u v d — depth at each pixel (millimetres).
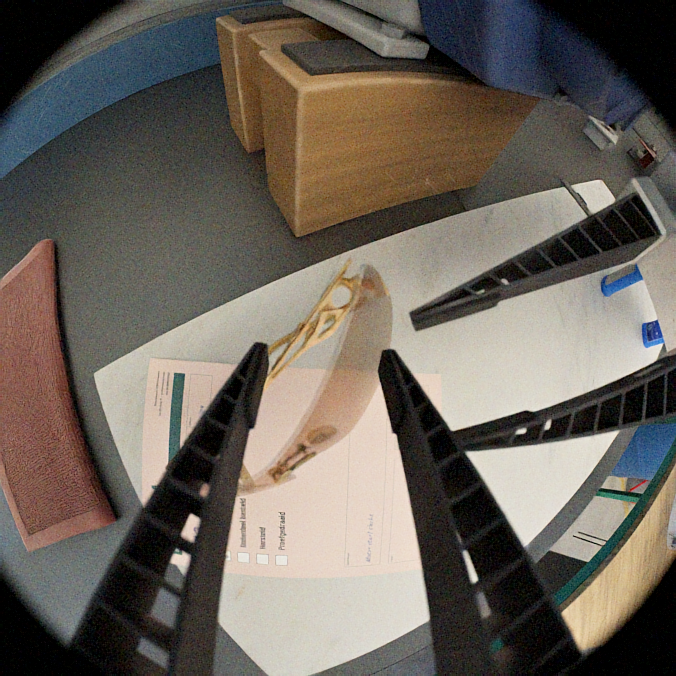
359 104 111
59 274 181
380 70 101
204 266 198
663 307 71
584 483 193
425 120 137
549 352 216
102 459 156
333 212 199
